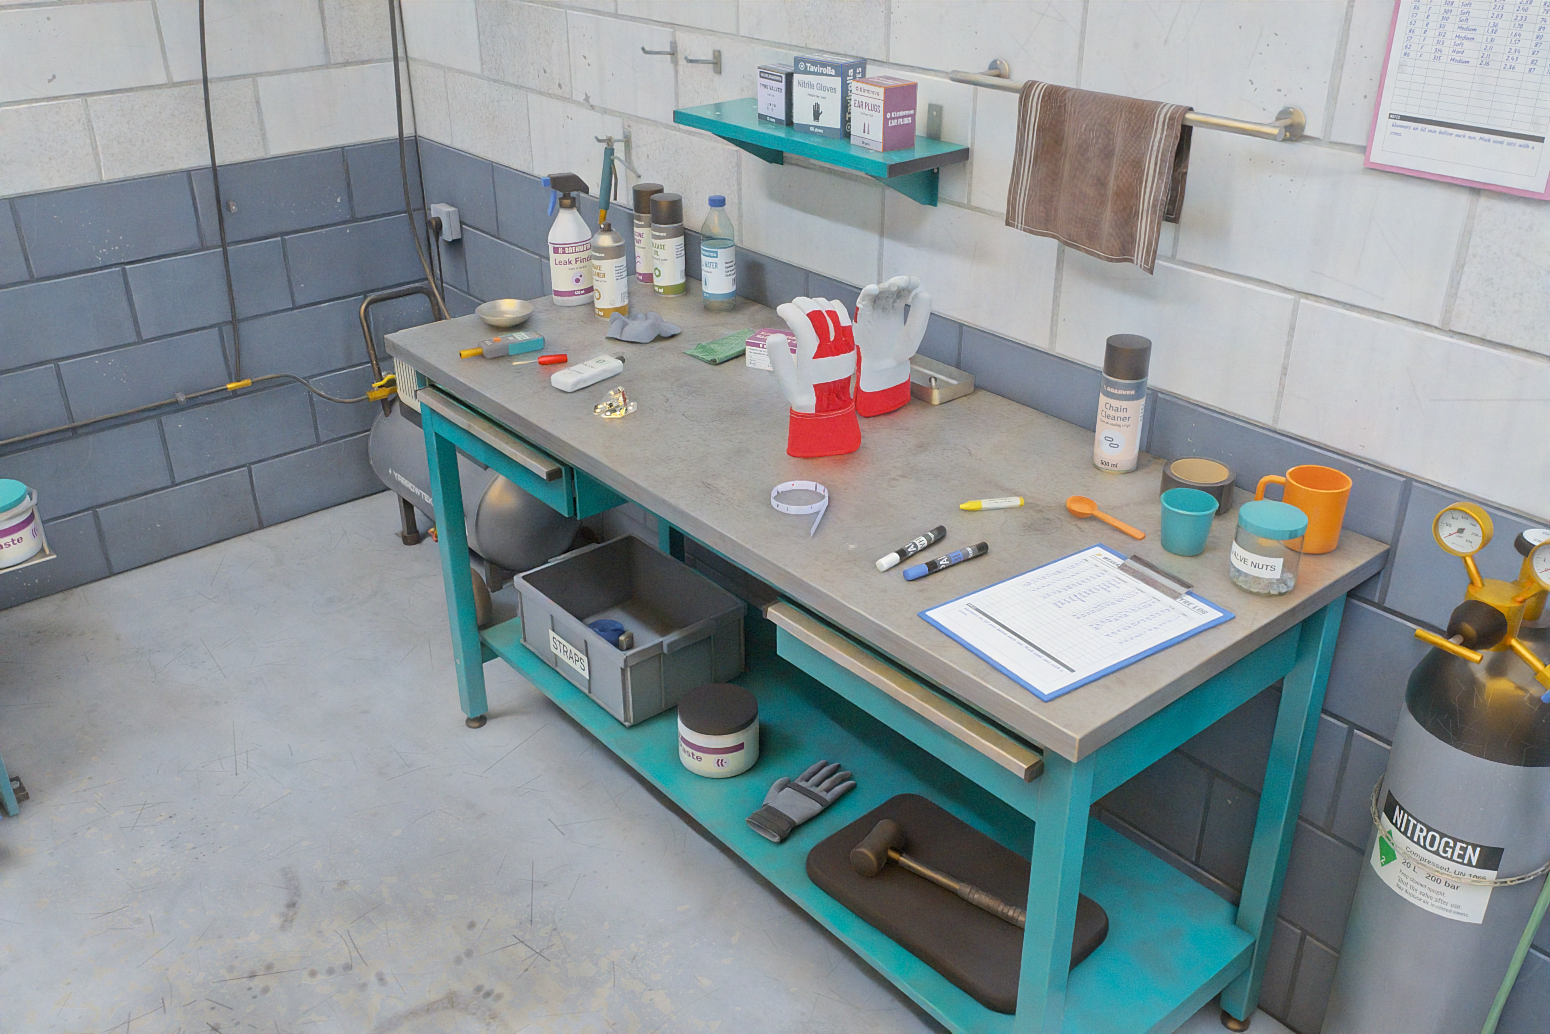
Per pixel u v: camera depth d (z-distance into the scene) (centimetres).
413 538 372.2
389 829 269.4
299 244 359.8
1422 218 168.1
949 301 234.5
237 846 265.3
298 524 384.2
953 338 236.4
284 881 256.5
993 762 165.1
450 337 258.0
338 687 312.9
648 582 298.5
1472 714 159.0
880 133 215.6
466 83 340.6
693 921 246.7
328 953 240.4
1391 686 191.1
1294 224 181.3
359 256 371.7
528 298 349.5
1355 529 188.0
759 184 264.3
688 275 291.9
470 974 235.9
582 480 230.6
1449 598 180.4
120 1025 226.5
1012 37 207.4
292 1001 230.8
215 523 371.9
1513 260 161.4
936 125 224.0
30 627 336.6
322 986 233.7
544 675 279.6
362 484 396.8
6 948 242.0
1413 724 166.3
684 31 268.4
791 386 204.5
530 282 346.2
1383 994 179.8
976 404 228.0
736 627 273.1
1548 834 163.7
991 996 200.1
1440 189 165.4
